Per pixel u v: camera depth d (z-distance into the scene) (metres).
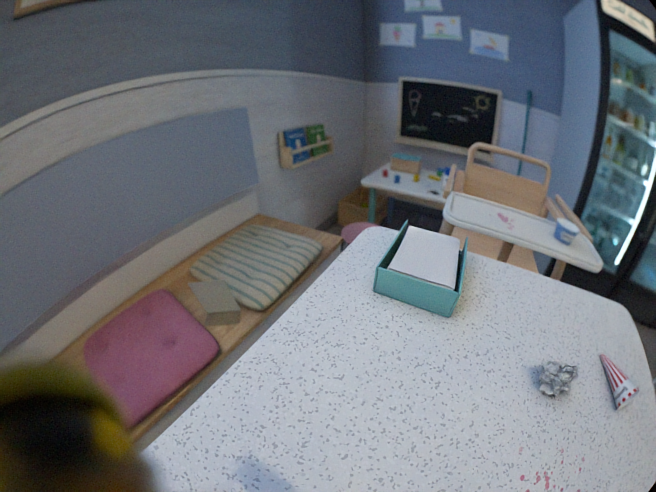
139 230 0.648
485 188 0.723
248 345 0.640
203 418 0.168
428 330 0.252
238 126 0.888
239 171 0.963
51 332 0.402
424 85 1.527
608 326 0.185
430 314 0.272
